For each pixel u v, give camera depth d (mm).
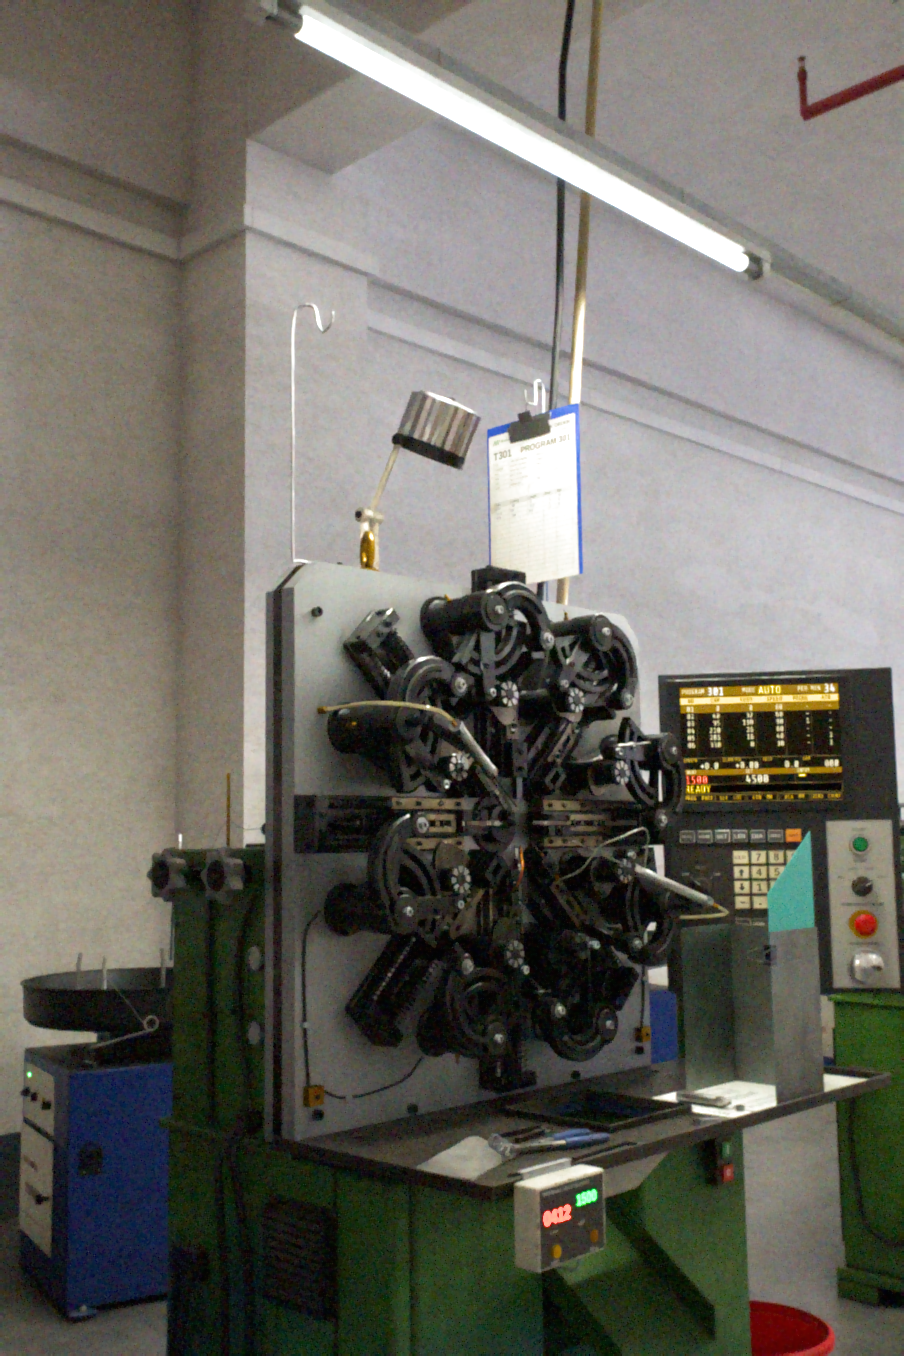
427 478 6158
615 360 7170
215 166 5153
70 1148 3511
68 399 4862
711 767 2594
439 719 1950
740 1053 2343
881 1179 3524
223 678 4874
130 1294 3548
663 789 2610
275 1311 1932
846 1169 3594
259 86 4993
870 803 2543
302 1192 1910
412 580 2203
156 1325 3421
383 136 5027
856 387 9132
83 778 4765
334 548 5150
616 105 6191
